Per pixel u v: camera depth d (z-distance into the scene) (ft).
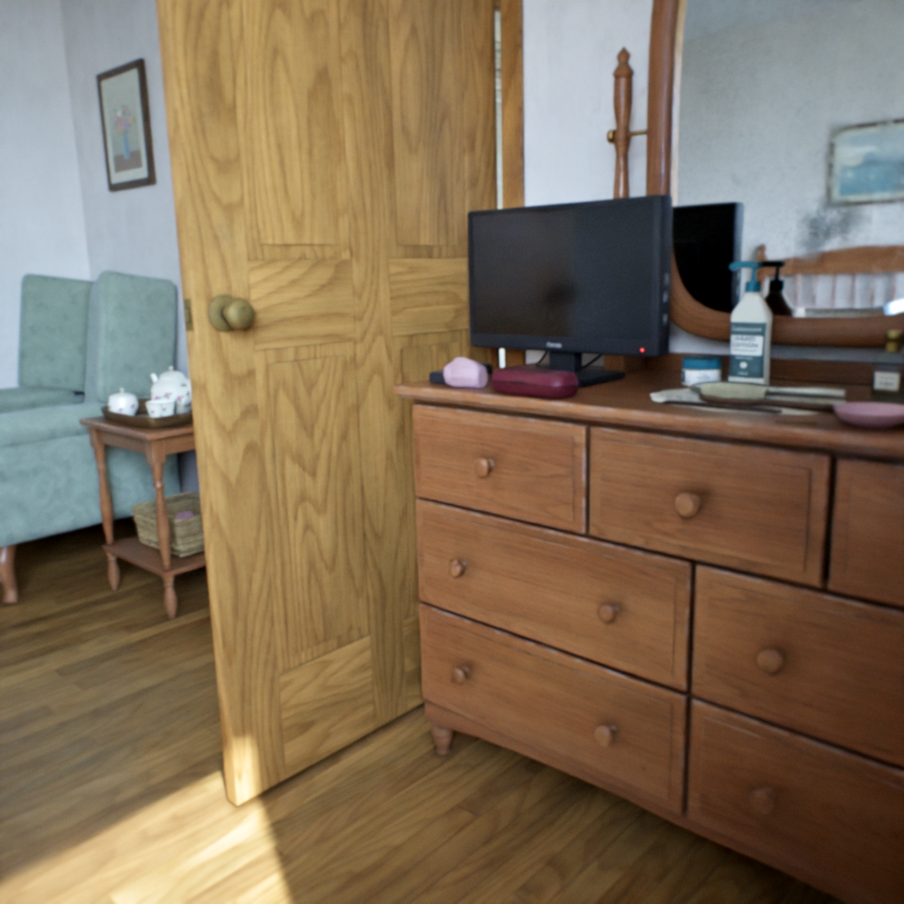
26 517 8.610
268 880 4.677
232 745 5.187
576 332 5.107
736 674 4.036
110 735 6.200
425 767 5.701
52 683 7.022
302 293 5.162
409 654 6.289
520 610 4.925
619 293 4.859
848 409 3.742
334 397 5.453
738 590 3.954
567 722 4.823
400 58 5.518
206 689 6.852
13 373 10.774
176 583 9.236
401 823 5.129
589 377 5.035
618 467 4.294
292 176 5.007
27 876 4.757
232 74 4.633
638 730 4.489
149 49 9.408
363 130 5.359
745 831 4.148
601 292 4.940
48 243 10.897
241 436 4.962
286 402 5.176
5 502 8.441
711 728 4.181
